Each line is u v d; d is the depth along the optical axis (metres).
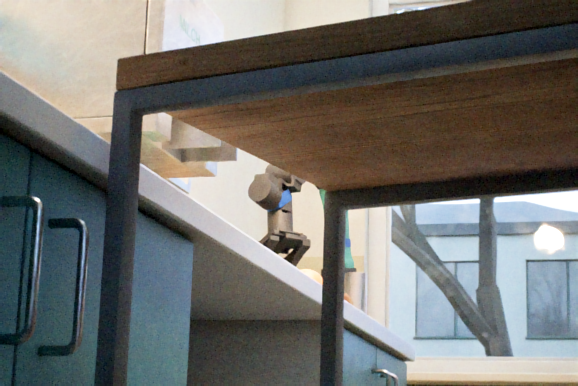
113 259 1.192
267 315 2.251
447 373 3.763
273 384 2.286
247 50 1.170
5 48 2.194
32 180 1.118
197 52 1.199
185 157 2.282
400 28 1.094
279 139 1.401
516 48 1.035
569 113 1.266
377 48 1.101
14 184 1.084
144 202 1.343
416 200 1.577
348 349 2.390
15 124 1.055
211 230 1.544
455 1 4.269
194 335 2.350
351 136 1.379
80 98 2.130
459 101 1.239
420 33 1.083
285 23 4.338
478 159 1.458
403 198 1.585
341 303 1.611
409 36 1.088
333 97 1.240
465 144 1.396
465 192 1.545
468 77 1.165
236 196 3.716
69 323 1.184
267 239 2.621
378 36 1.103
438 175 1.541
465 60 1.055
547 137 1.356
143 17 2.134
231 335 2.330
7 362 1.062
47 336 1.137
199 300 2.086
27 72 2.170
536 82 1.172
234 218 3.690
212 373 2.322
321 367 1.589
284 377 2.283
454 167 1.499
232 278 1.842
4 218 1.065
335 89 1.137
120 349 1.175
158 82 1.215
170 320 1.450
